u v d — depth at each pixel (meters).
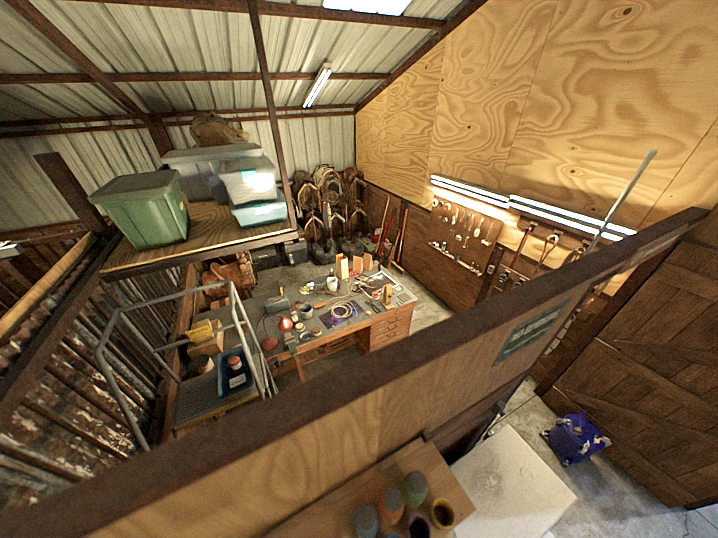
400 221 4.614
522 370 1.488
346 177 5.302
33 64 2.304
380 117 4.293
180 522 0.601
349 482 1.034
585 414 2.232
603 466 2.235
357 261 3.259
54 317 1.106
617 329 1.940
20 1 1.517
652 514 1.961
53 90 2.712
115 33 2.105
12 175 3.475
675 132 1.529
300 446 0.672
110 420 1.303
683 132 1.502
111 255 1.605
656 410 1.866
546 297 0.925
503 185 2.641
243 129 4.384
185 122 3.940
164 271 2.503
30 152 3.418
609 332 1.993
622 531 1.892
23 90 2.618
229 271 3.619
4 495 0.776
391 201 4.723
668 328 1.681
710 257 1.436
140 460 0.515
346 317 2.653
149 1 1.786
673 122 1.525
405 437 1.106
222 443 0.538
